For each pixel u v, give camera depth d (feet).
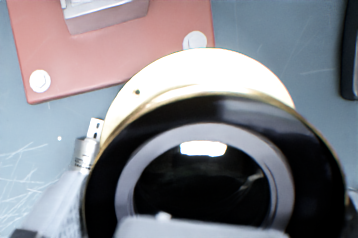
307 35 0.872
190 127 0.401
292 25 0.872
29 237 0.373
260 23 0.880
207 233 0.220
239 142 0.394
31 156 1.020
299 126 0.371
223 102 0.380
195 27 0.866
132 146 0.428
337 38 0.867
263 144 0.389
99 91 0.961
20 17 0.919
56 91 0.939
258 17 0.878
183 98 0.388
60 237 0.400
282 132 0.379
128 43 0.893
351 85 0.821
